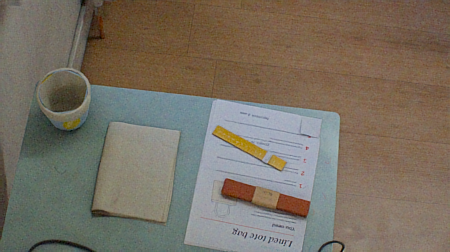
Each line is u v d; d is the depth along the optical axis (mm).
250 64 2636
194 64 2630
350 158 2504
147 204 1621
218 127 1698
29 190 1630
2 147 1873
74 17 2495
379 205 2439
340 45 2678
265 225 1612
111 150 1659
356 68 2642
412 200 2449
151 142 1679
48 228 1596
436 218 2425
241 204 1630
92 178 1645
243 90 2594
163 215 1613
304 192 1644
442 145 2532
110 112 1711
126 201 1622
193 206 1625
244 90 2595
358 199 2446
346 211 2428
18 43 1906
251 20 2709
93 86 1736
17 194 1625
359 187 2463
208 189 1642
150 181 1642
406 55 2671
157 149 1673
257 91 2594
